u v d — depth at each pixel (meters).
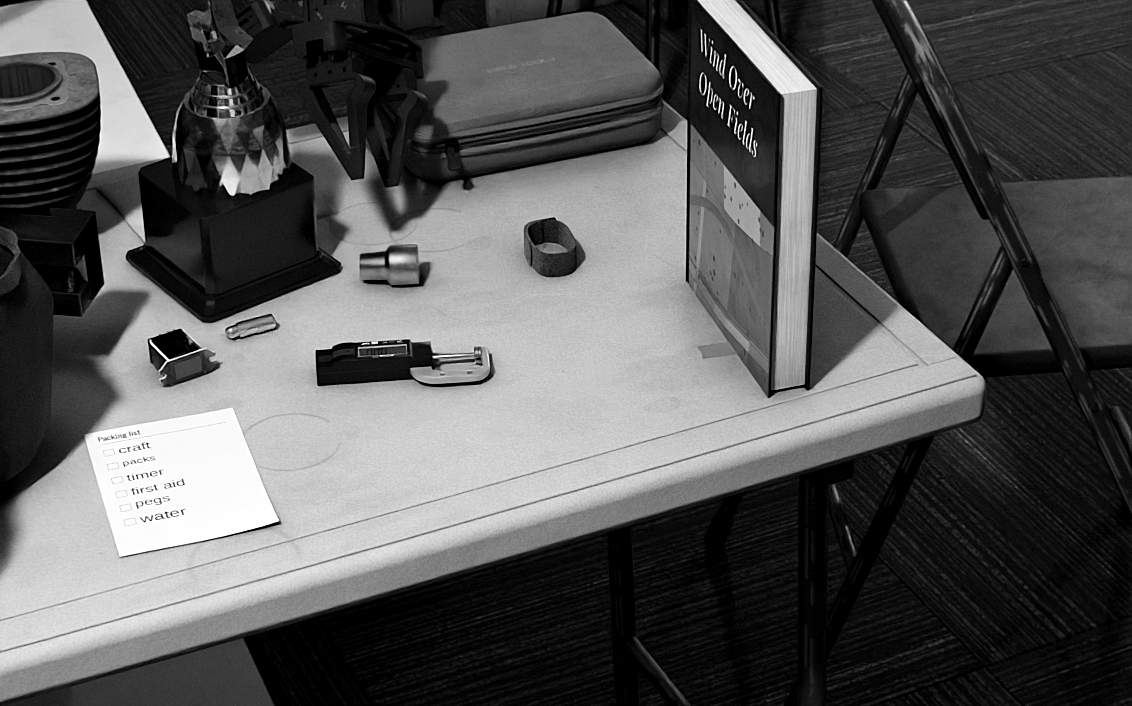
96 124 1.805
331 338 1.764
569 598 2.698
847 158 3.573
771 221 1.616
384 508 1.585
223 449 1.645
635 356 1.737
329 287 1.826
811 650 1.929
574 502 1.597
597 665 2.598
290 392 1.704
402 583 1.564
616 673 2.373
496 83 1.960
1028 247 2.119
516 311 1.792
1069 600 2.673
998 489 2.857
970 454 2.920
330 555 1.542
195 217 1.761
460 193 1.948
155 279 1.828
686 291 1.812
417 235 1.891
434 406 1.686
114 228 1.911
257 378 1.721
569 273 1.835
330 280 1.835
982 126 3.657
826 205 3.452
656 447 1.639
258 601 1.521
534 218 1.911
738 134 1.649
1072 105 3.715
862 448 1.684
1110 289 2.337
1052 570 2.721
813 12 4.018
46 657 1.472
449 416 1.675
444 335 1.765
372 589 1.555
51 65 1.831
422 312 1.793
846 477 1.734
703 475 1.631
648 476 1.617
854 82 3.790
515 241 1.880
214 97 1.752
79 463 1.634
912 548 2.763
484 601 2.696
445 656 2.615
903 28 2.053
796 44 3.912
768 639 2.629
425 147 1.935
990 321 2.291
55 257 1.664
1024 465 2.898
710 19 1.663
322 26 1.764
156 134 2.124
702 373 1.716
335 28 1.763
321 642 2.638
